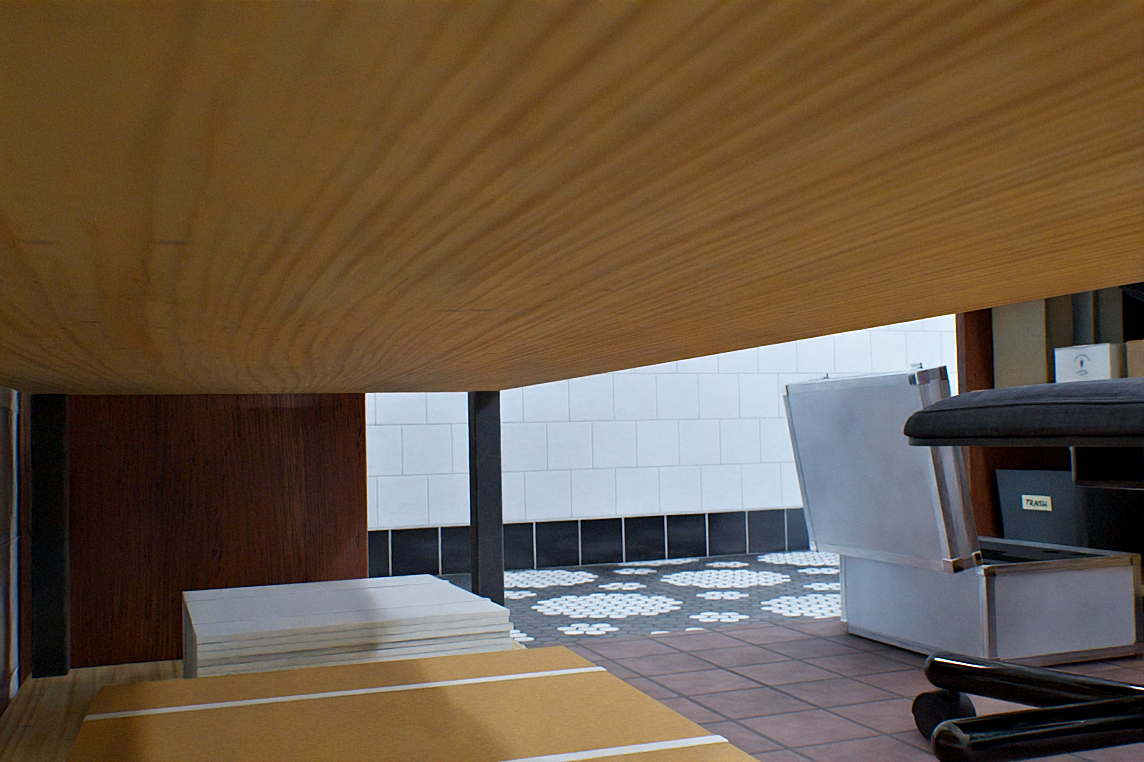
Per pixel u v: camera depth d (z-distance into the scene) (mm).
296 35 159
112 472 1305
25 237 307
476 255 354
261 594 1119
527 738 619
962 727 1058
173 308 473
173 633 1320
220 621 954
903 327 3841
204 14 151
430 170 241
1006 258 387
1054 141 229
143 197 261
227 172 238
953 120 211
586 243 336
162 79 177
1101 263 405
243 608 1031
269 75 176
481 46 165
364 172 241
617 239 331
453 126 207
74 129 204
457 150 225
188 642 1025
